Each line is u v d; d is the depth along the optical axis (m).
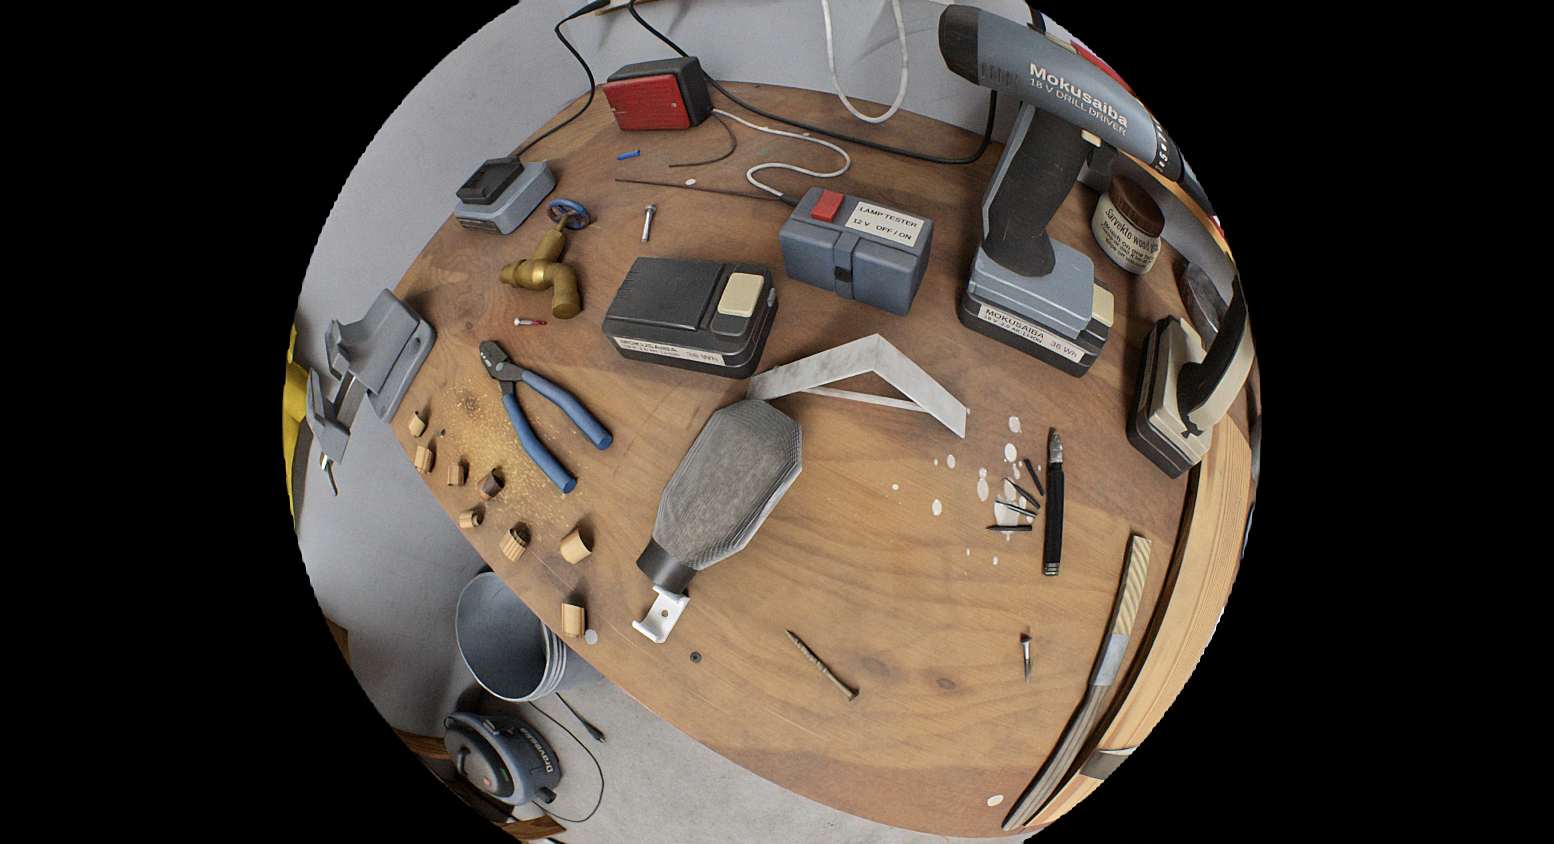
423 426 0.369
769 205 0.411
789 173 0.427
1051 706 0.218
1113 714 0.187
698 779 0.947
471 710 1.042
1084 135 0.150
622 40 0.514
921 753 0.225
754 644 0.272
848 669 0.257
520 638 1.056
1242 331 0.117
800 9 0.371
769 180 0.426
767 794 0.910
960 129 0.437
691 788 0.935
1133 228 0.291
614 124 0.538
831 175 0.415
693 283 0.324
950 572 0.271
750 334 0.314
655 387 0.351
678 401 0.344
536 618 1.142
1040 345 0.300
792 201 0.397
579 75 0.607
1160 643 0.194
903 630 0.262
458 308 0.437
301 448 0.373
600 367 0.366
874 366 0.248
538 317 0.402
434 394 0.394
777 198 0.405
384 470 0.624
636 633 0.283
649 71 0.414
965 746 0.221
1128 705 0.181
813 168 0.426
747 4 0.387
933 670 0.248
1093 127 0.139
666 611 0.287
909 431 0.310
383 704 0.566
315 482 0.428
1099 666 0.212
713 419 0.289
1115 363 0.303
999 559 0.268
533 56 0.483
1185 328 0.247
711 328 0.306
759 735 0.246
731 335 0.302
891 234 0.308
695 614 0.284
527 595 0.301
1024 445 0.293
